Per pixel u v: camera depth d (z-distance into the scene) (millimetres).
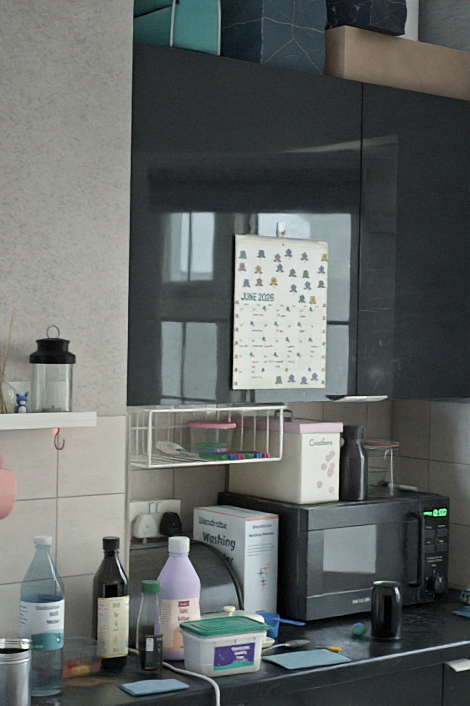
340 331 3006
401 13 3089
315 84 2940
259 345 2853
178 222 2724
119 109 2594
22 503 2478
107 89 2576
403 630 2875
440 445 3392
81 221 2548
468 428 3317
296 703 2534
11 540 2466
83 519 2561
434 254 3186
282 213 2893
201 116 2752
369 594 2997
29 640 2238
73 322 2544
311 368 2945
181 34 2725
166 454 2958
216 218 2783
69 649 2549
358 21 3036
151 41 2760
